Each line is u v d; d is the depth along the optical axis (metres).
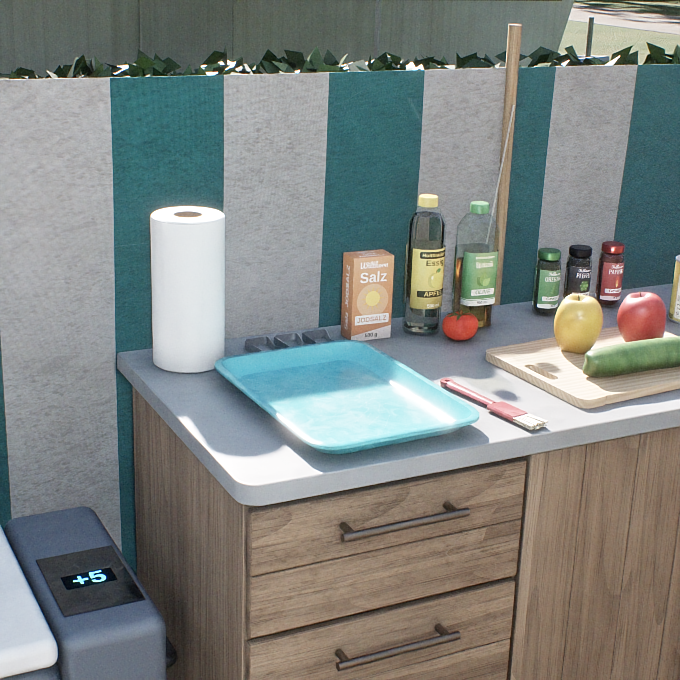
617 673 1.889
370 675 1.663
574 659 1.835
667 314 2.156
